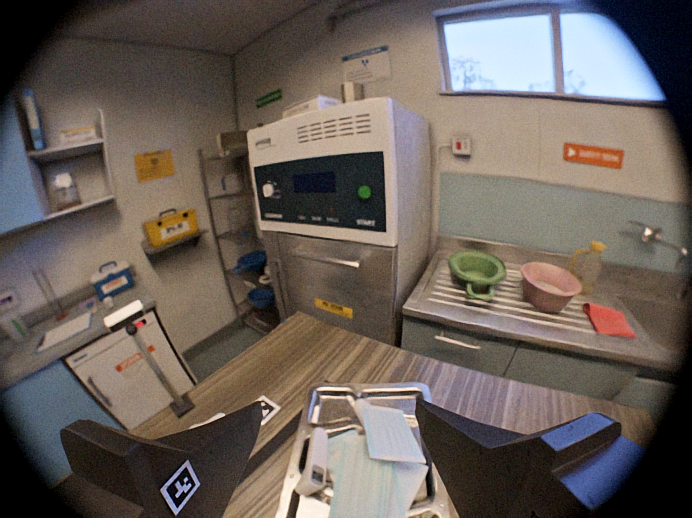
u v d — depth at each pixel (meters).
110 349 0.799
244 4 0.887
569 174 0.704
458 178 1.051
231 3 0.849
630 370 0.368
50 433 0.492
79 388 0.642
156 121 1.217
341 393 0.518
